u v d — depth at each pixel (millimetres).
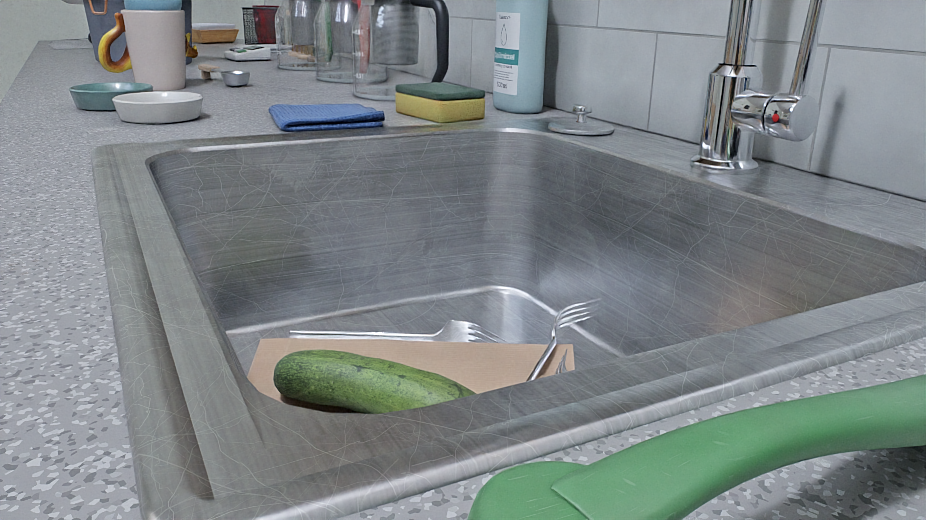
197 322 290
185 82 1021
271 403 235
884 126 533
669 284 590
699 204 555
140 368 250
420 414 230
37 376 251
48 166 550
